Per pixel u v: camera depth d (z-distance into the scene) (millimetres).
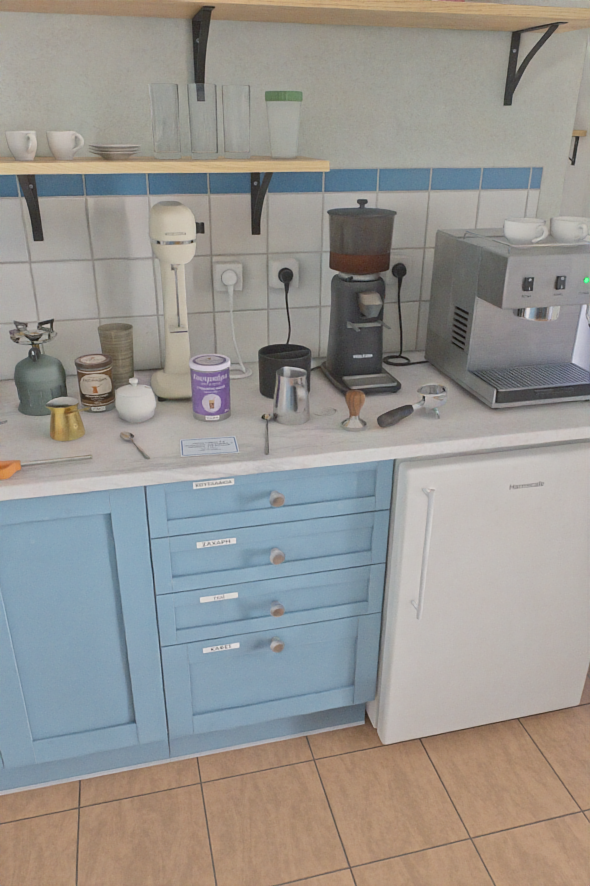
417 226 1897
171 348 1749
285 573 1569
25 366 1558
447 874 1547
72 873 1544
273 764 1809
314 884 1525
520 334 1711
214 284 1815
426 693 1768
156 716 1654
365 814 1680
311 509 1514
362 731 1909
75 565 1439
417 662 1713
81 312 1777
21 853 1585
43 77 1553
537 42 1653
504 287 1512
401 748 1858
